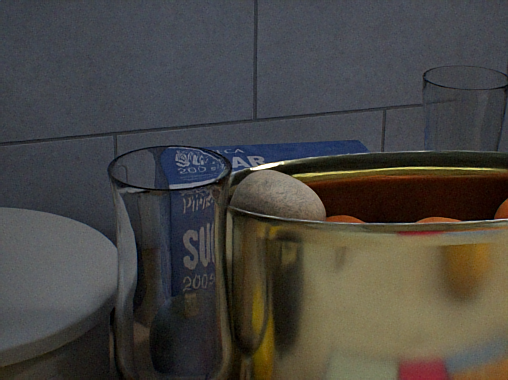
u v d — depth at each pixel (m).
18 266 0.594
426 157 0.570
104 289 0.571
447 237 0.493
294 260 0.500
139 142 0.770
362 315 0.507
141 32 0.743
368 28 0.793
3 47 0.718
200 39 0.757
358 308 0.506
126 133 0.765
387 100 0.818
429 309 0.508
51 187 0.762
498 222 0.491
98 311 0.556
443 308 0.508
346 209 0.570
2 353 0.517
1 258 0.603
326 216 0.569
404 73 0.815
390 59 0.807
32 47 0.724
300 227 0.491
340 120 0.812
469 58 0.827
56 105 0.742
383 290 0.502
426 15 0.803
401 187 0.571
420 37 0.808
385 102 0.818
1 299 0.559
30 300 0.558
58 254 0.608
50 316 0.544
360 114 0.815
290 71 0.786
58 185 0.763
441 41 0.815
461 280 0.504
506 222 0.492
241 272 0.516
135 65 0.749
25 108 0.737
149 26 0.743
